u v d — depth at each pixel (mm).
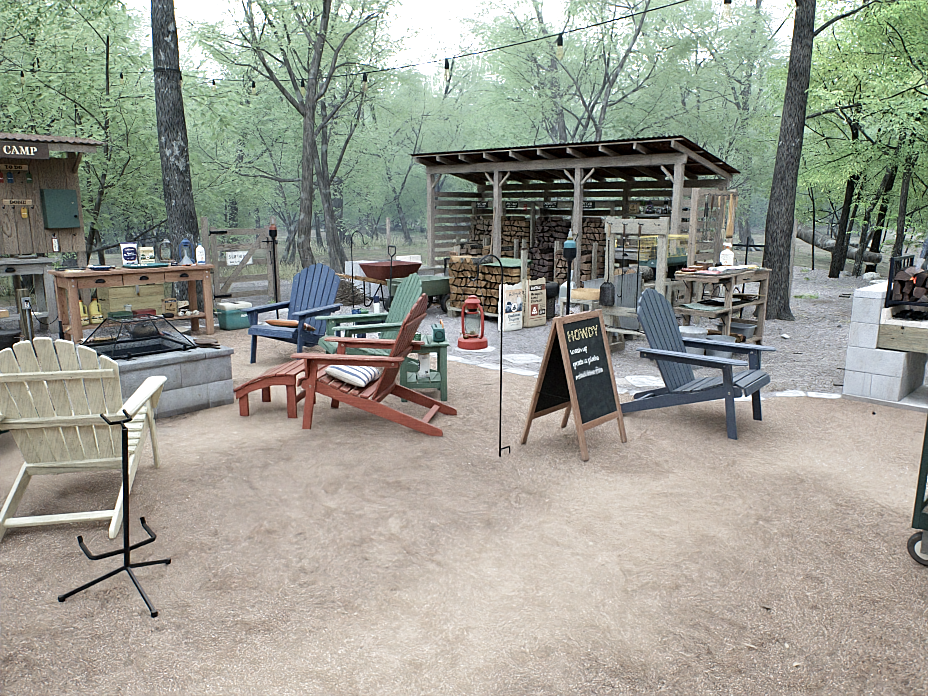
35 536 3289
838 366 6848
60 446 3540
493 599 2776
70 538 3271
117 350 5031
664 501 3702
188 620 2629
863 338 5536
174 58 8779
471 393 5816
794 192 9413
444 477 4019
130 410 3434
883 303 5467
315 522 3444
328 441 4624
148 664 2377
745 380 4748
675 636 2541
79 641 2501
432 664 2382
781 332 8685
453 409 5204
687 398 4866
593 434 4783
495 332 8621
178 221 9233
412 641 2507
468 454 4391
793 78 9202
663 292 6814
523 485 3908
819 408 5417
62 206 8648
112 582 2891
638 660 2406
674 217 9647
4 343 6901
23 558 3085
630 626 2601
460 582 2900
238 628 2580
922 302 5375
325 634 2546
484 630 2573
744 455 4390
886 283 5986
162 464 4205
